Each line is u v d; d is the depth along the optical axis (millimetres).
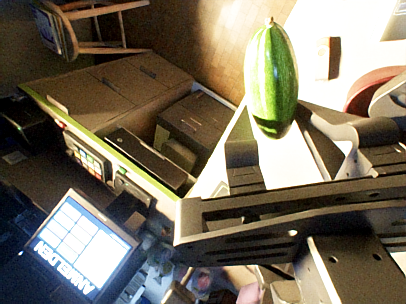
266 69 119
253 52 118
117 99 1080
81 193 814
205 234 88
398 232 96
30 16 1439
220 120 1340
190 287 4651
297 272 112
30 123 873
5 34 1337
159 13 1390
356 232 86
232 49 1282
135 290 6293
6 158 1022
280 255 112
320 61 306
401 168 95
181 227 96
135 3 1310
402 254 431
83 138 893
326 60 302
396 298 71
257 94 133
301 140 401
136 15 1487
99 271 745
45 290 4147
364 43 281
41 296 4079
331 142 146
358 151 106
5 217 7574
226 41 1273
